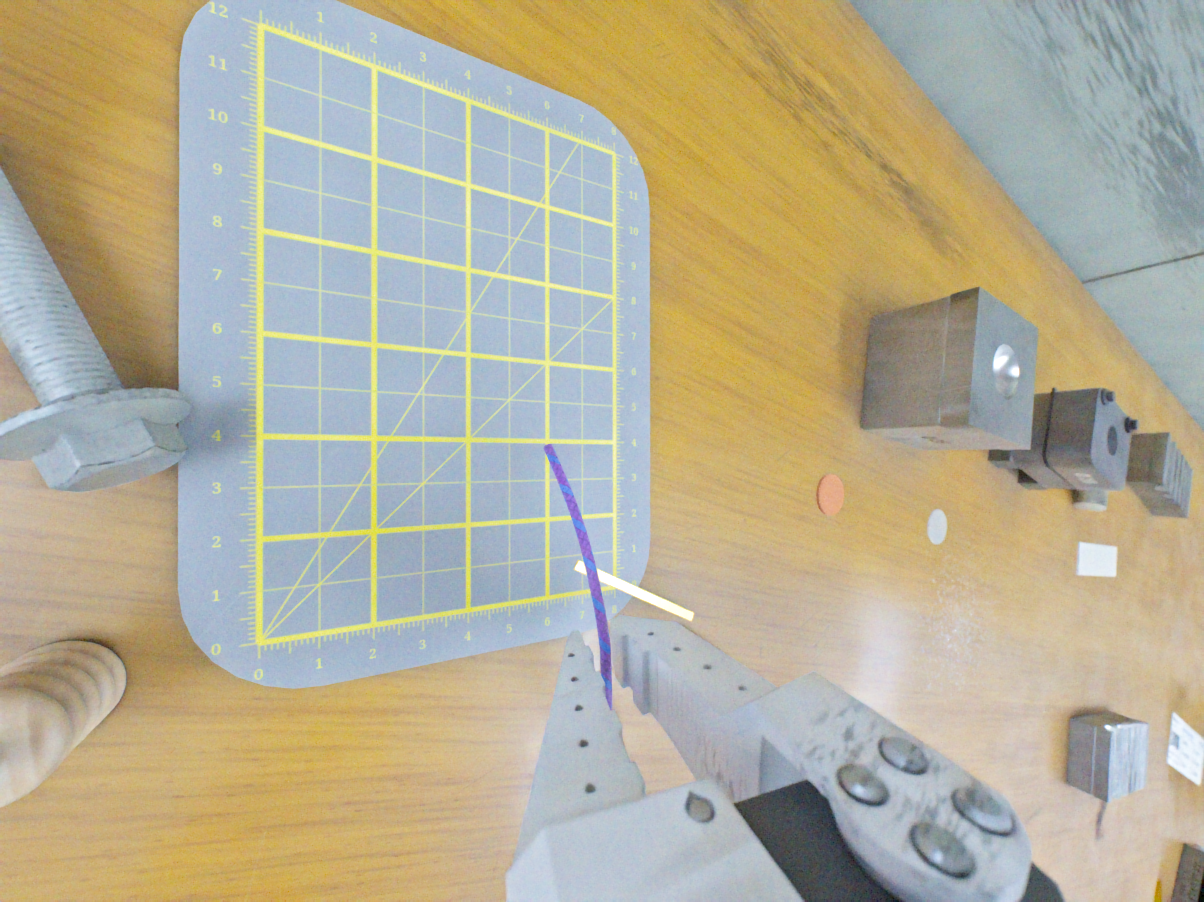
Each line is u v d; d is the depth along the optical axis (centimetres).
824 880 5.9
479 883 13.8
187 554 10.4
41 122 9.6
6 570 9.3
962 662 27.5
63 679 8.7
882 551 23.6
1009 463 28.3
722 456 18.5
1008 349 20.6
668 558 17.2
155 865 10.3
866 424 22.4
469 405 13.4
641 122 16.7
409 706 12.9
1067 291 35.3
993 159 29.4
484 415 13.6
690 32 17.8
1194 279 34.6
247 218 11.0
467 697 13.6
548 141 14.7
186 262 10.4
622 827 6.3
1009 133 27.5
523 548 14.2
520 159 14.2
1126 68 23.1
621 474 15.9
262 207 11.1
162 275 10.4
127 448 8.4
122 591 10.1
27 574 9.4
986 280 29.1
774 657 19.8
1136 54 22.5
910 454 24.9
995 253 29.7
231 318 10.8
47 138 9.6
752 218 19.3
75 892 9.7
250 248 11.0
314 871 11.8
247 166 11.0
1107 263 35.1
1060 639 34.4
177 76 10.6
